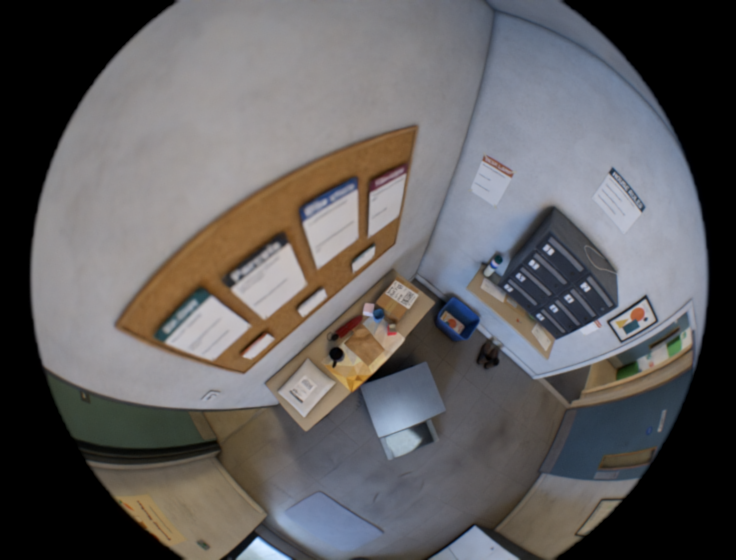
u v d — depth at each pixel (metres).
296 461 1.409
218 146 0.267
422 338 2.101
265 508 1.022
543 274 0.893
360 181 0.643
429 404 1.445
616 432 0.499
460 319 2.175
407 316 1.383
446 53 0.410
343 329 1.271
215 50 0.116
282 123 0.332
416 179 0.929
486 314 1.908
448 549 0.647
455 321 2.179
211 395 0.698
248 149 0.320
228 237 0.411
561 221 0.786
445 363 1.966
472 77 0.599
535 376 1.763
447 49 0.395
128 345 0.270
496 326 1.890
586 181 0.596
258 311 0.646
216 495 0.762
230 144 0.283
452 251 1.758
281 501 1.118
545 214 0.926
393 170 0.706
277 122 0.322
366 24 0.222
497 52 0.457
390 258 1.388
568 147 0.574
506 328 1.786
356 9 0.172
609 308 0.592
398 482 1.334
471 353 2.013
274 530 0.842
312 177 0.492
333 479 1.338
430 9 0.214
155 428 0.719
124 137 0.099
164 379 0.428
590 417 1.028
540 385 1.761
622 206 0.460
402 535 0.927
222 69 0.158
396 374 1.572
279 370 1.181
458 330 2.127
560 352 1.335
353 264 0.975
